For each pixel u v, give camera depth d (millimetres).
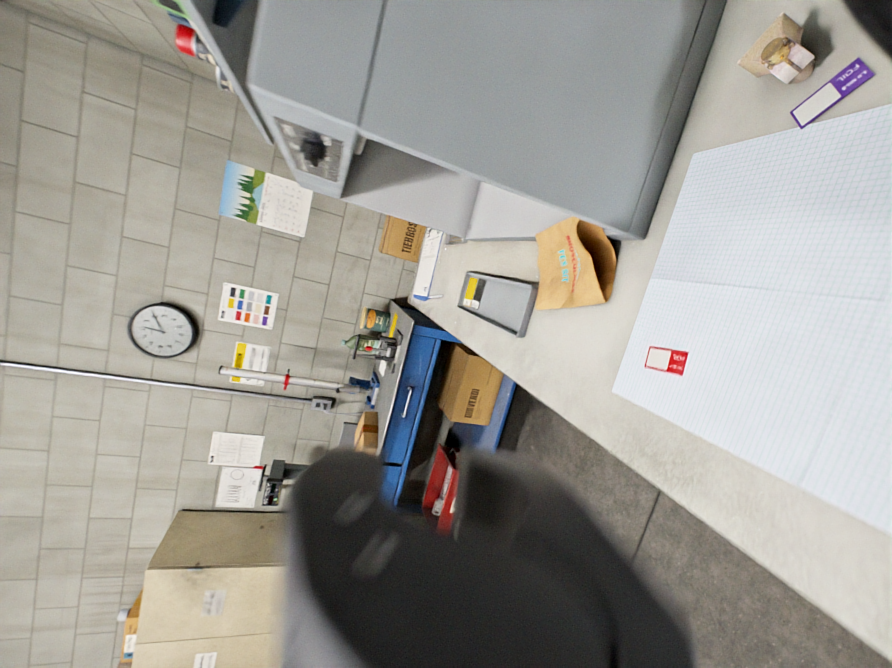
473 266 1018
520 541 82
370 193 926
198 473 2288
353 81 341
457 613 61
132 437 2131
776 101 364
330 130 376
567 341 588
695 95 453
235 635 2109
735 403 346
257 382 2265
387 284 2367
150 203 1903
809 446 291
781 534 297
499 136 393
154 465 2201
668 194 462
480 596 65
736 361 352
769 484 311
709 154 419
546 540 82
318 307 2272
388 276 2357
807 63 329
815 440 288
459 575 69
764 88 378
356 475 108
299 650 58
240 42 790
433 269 1369
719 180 402
